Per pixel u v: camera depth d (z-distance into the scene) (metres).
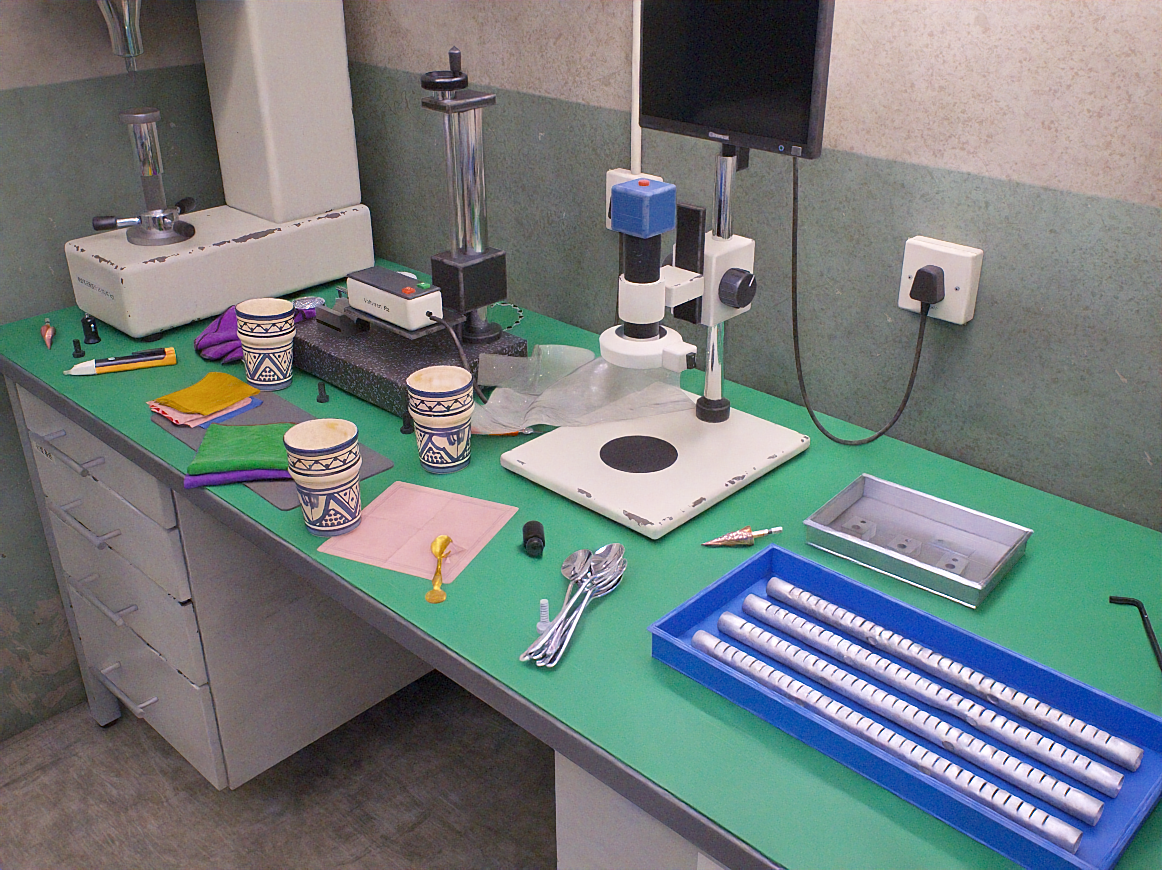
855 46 1.331
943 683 1.027
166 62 1.945
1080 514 1.292
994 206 1.279
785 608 1.130
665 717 0.993
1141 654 1.067
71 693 2.197
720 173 1.314
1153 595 1.151
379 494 1.340
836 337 1.487
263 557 1.702
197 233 1.826
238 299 1.836
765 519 1.286
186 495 1.397
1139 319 1.210
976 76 1.244
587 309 1.799
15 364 1.695
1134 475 1.271
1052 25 1.171
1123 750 0.923
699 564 1.205
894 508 1.300
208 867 1.858
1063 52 1.173
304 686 1.846
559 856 1.123
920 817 0.889
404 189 2.025
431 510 1.305
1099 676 1.039
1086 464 1.306
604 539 1.250
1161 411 1.226
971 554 1.214
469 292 1.539
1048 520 1.281
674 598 1.151
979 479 1.365
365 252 1.991
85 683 2.117
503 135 1.799
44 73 1.808
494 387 1.606
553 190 1.762
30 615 2.084
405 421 1.472
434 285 1.565
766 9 1.197
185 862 1.868
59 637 2.141
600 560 1.165
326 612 1.830
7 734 2.125
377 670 1.959
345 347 1.589
